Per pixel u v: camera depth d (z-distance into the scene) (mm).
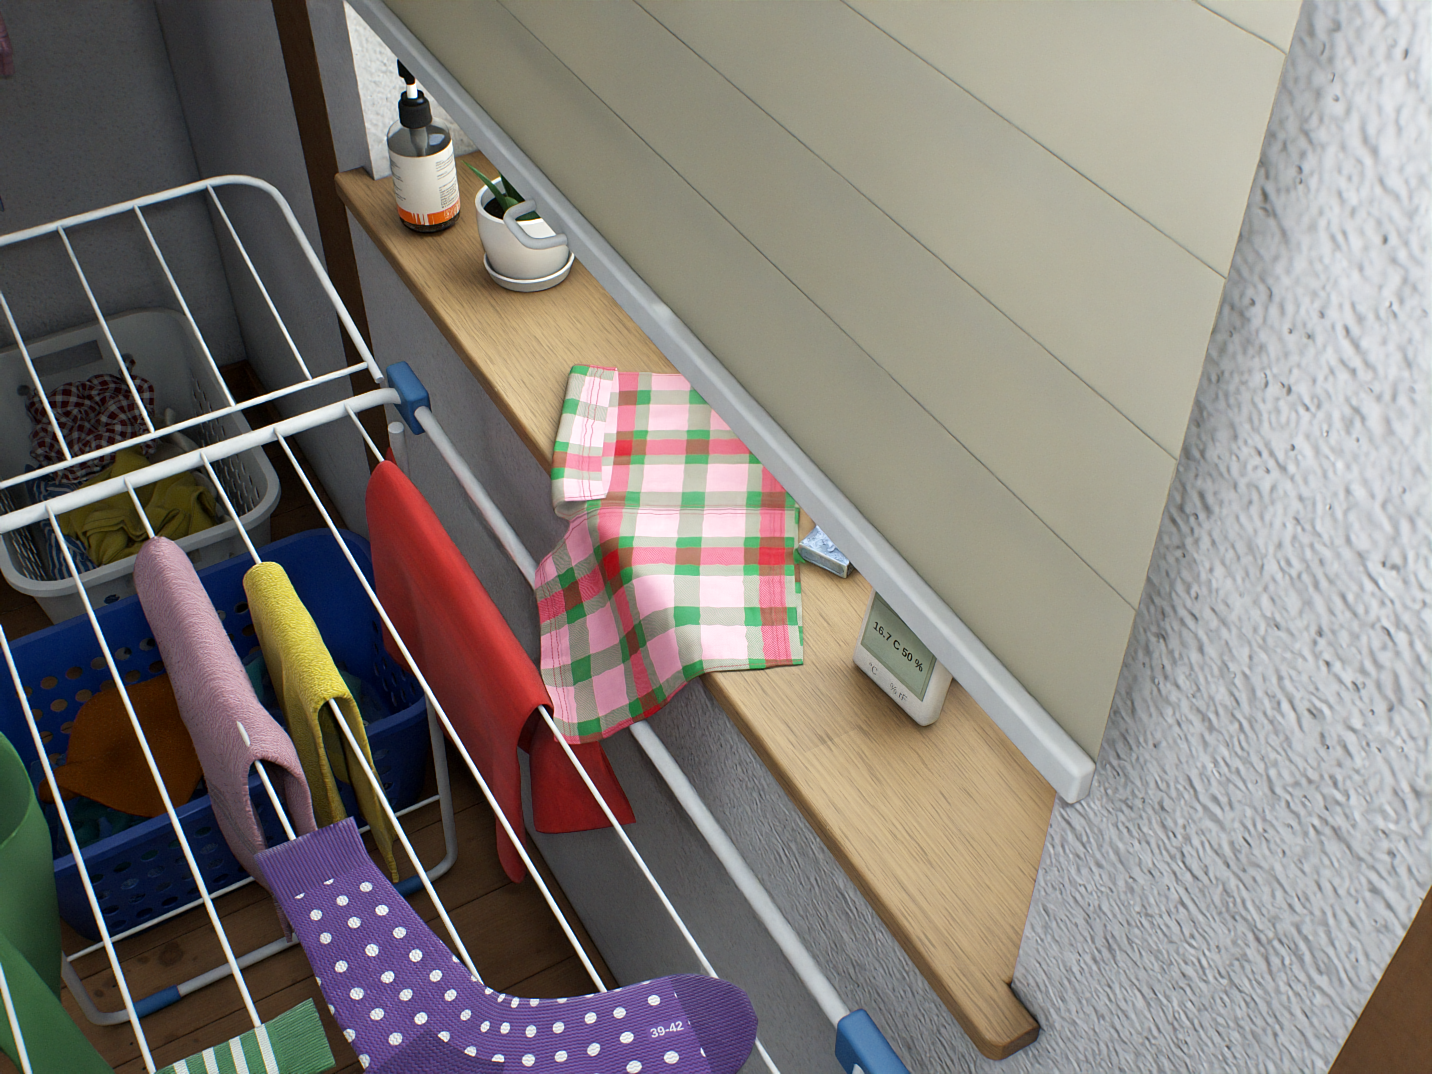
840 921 1195
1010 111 634
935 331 739
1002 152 646
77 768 2039
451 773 2300
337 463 2426
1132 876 799
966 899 1012
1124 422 638
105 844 1914
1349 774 626
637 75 926
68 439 2529
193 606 1293
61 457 2514
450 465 1429
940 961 980
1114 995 860
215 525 2410
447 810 2043
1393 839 617
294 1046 1017
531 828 2111
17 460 2688
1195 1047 805
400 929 1076
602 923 1933
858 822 1054
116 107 2474
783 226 834
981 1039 950
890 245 746
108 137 2496
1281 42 502
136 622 2216
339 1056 1988
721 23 816
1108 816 799
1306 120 528
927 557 822
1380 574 573
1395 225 511
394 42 1275
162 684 2150
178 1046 1999
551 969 2073
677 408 1356
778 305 870
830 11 722
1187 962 782
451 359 1611
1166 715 723
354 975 1053
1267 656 645
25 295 2587
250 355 2822
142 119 2506
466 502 1775
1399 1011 649
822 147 771
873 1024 1020
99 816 2100
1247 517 625
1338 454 570
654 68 903
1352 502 572
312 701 1230
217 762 1264
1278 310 570
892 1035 1184
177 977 2068
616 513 1260
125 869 2079
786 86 781
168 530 2346
